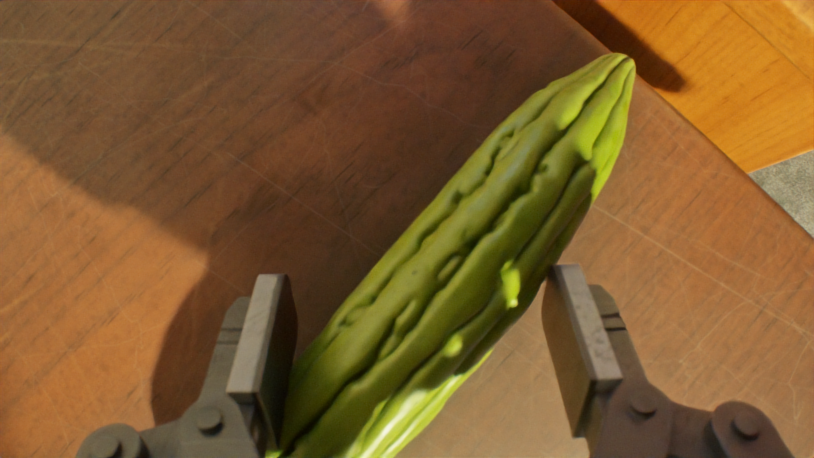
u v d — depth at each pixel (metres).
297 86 0.172
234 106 0.172
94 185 0.170
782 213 0.165
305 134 0.170
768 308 0.161
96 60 0.175
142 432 0.105
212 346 0.163
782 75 0.205
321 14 0.175
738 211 0.164
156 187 0.170
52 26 0.177
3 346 0.165
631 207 0.165
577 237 0.165
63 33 0.177
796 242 0.163
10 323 0.166
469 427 0.159
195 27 0.176
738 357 0.159
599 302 0.130
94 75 0.175
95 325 0.165
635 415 0.100
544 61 0.171
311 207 0.168
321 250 0.166
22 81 0.175
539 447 0.158
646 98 0.169
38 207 0.170
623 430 0.097
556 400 0.159
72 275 0.167
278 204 0.168
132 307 0.165
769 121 0.232
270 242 0.167
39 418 0.162
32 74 0.175
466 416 0.159
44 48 0.176
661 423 0.098
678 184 0.166
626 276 0.163
